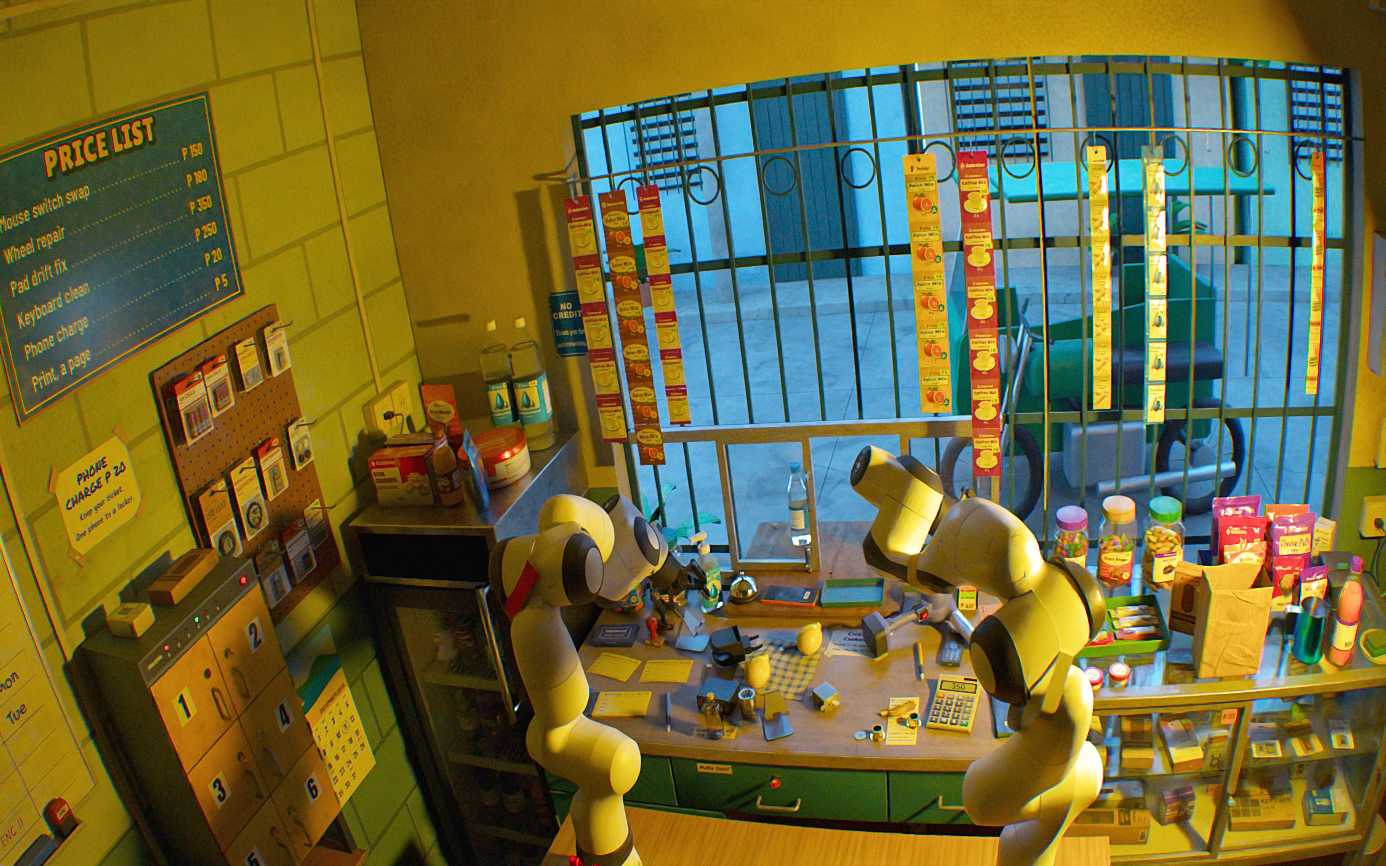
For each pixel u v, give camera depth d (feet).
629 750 5.145
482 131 7.351
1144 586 7.136
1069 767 3.850
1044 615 3.617
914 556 4.480
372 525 7.066
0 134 3.826
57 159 4.292
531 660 4.839
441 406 7.845
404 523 6.973
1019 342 13.789
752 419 7.826
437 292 8.088
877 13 6.004
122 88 4.789
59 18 4.146
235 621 5.045
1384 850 6.485
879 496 5.047
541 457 7.655
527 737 5.434
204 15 5.470
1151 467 6.756
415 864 7.996
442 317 8.169
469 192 7.606
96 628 4.701
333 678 7.065
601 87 6.888
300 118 6.661
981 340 6.399
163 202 5.257
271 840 5.171
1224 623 5.200
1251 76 5.362
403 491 7.223
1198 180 11.419
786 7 6.202
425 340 8.327
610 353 7.453
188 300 5.551
